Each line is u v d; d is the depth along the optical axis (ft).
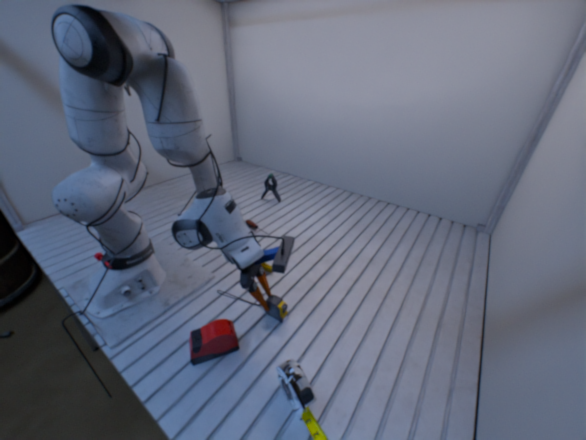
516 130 3.183
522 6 2.757
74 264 2.945
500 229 3.249
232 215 1.915
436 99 3.547
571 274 1.281
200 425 1.634
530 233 2.102
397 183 4.333
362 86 4.054
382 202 4.563
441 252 3.383
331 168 4.983
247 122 5.811
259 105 5.418
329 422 1.668
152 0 3.988
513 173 3.290
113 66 1.367
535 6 2.704
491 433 1.446
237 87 5.580
